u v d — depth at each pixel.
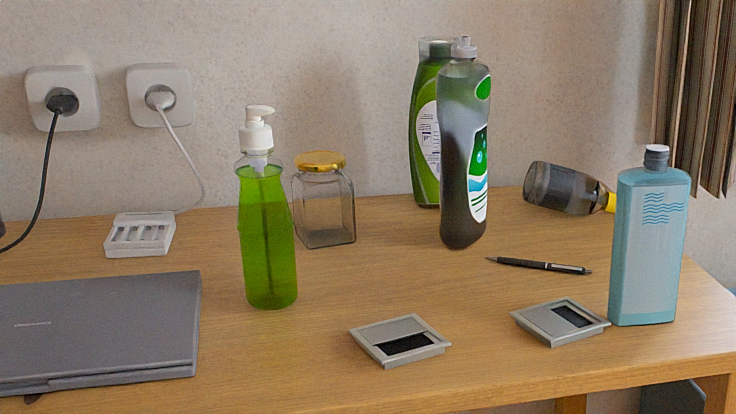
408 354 0.945
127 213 1.227
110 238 1.166
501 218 1.337
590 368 0.961
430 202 1.353
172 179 1.335
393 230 1.280
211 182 1.354
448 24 1.361
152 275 1.066
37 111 1.206
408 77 1.377
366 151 1.407
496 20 1.381
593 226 1.324
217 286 1.100
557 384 0.949
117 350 0.910
